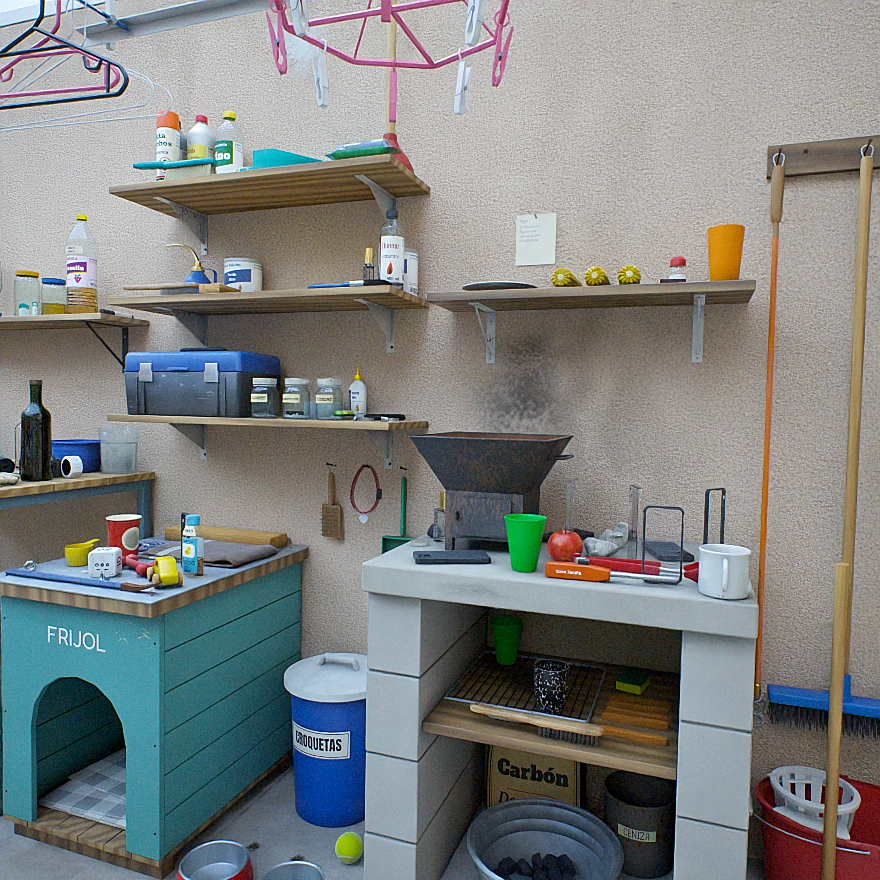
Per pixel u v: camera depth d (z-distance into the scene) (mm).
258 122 2077
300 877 1546
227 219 2127
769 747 1655
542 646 1837
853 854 1344
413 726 1414
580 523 1790
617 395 1746
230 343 2140
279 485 2098
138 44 2219
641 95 1700
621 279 1548
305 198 1954
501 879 1387
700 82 1653
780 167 1545
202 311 2068
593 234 1752
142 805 1546
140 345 2261
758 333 1630
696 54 1654
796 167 1572
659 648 1734
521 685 1623
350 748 1753
